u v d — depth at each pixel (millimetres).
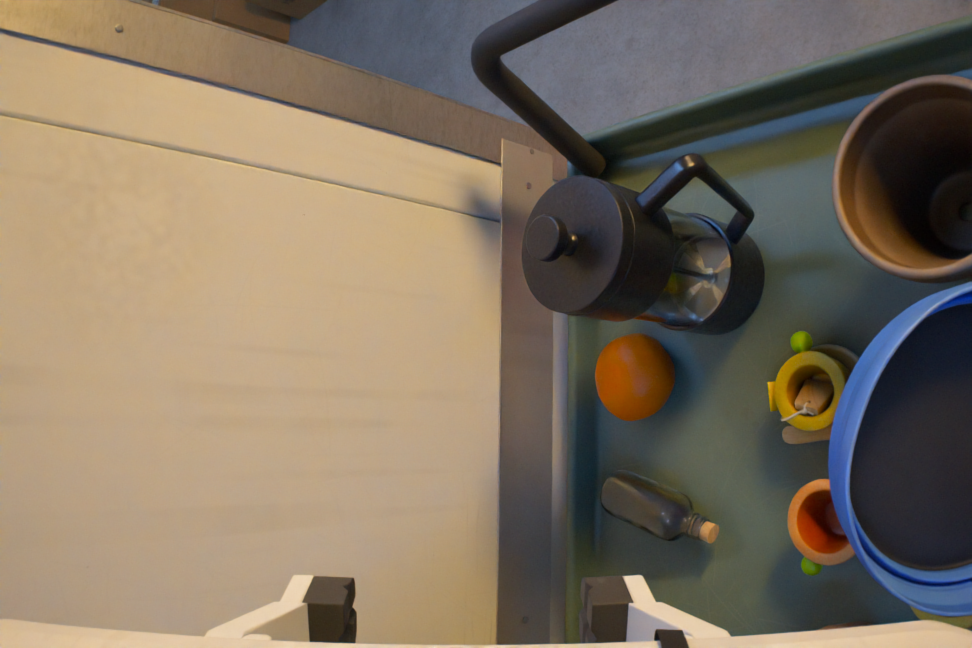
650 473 627
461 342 671
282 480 547
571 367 663
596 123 1756
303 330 569
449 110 679
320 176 590
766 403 552
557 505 736
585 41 1802
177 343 503
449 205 675
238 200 541
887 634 126
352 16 2699
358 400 597
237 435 527
